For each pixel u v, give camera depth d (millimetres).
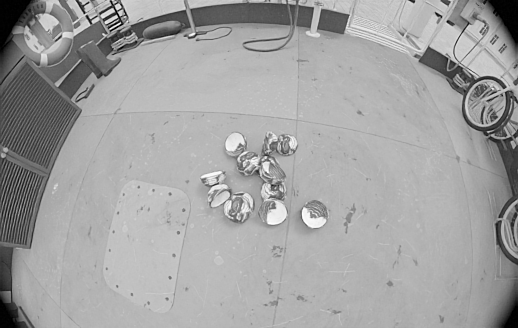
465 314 322
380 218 568
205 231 574
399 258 502
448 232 511
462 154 669
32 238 510
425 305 404
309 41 1046
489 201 533
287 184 633
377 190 611
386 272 488
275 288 497
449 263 455
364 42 1100
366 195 606
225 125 741
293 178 640
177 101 820
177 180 649
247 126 735
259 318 457
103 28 1074
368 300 455
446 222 531
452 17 510
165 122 767
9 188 365
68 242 531
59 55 662
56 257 491
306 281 502
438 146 690
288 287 497
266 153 623
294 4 967
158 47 1129
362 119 747
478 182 590
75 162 711
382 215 572
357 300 460
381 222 562
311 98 797
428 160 657
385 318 416
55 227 555
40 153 593
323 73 881
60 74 1303
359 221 570
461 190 582
